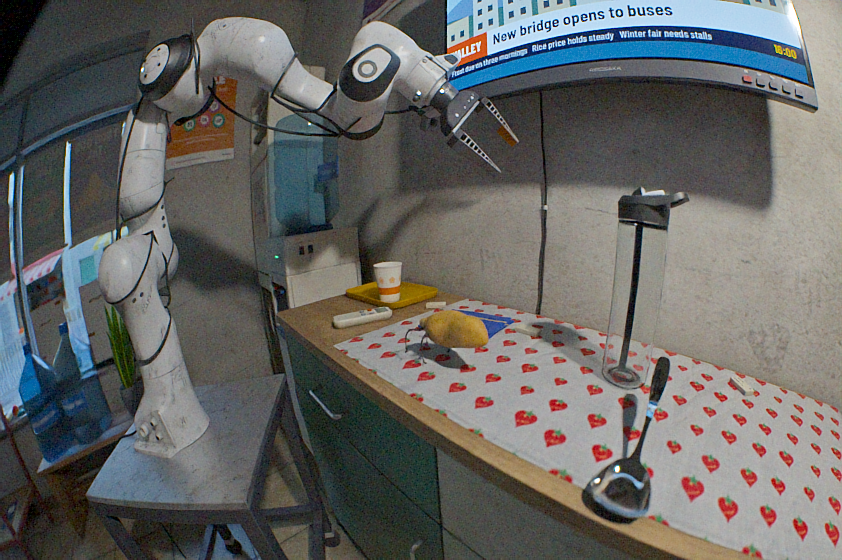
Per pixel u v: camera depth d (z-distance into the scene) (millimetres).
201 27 706
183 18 583
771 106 230
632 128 442
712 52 214
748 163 307
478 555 368
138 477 305
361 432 518
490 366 456
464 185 751
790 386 324
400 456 434
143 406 364
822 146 173
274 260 981
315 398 566
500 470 270
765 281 339
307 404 761
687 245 437
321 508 842
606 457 269
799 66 113
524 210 657
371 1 768
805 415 245
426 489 408
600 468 257
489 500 316
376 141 949
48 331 442
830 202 195
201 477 361
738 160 320
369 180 1027
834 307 230
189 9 579
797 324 300
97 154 548
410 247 957
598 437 298
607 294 576
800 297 288
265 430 505
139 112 221
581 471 257
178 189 992
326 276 1018
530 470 265
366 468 557
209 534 641
